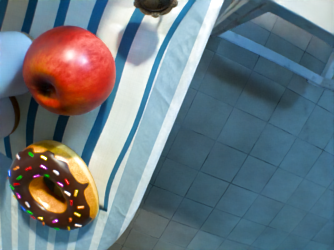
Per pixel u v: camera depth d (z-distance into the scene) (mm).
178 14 169
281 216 1262
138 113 199
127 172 222
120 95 195
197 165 1193
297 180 1171
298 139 1092
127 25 175
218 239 1359
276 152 1128
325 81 834
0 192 253
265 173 1174
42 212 206
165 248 1426
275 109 1055
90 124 207
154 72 186
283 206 1238
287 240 1325
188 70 186
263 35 949
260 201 1236
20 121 214
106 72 148
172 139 1156
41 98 144
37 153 185
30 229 270
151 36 176
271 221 1281
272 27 933
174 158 1191
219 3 167
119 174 224
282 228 1293
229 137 1125
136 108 198
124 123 203
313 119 1050
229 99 1062
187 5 166
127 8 171
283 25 923
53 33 133
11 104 193
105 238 258
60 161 188
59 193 241
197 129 1127
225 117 1093
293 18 292
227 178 1203
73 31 139
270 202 1233
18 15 179
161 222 1348
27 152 187
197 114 1101
